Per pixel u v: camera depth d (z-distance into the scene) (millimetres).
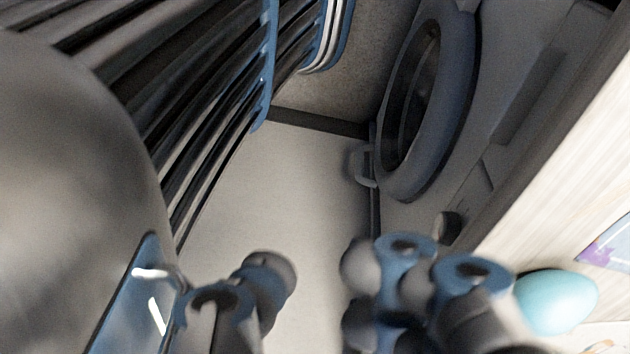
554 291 273
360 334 134
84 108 125
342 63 1132
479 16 565
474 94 513
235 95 414
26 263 91
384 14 1015
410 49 811
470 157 485
